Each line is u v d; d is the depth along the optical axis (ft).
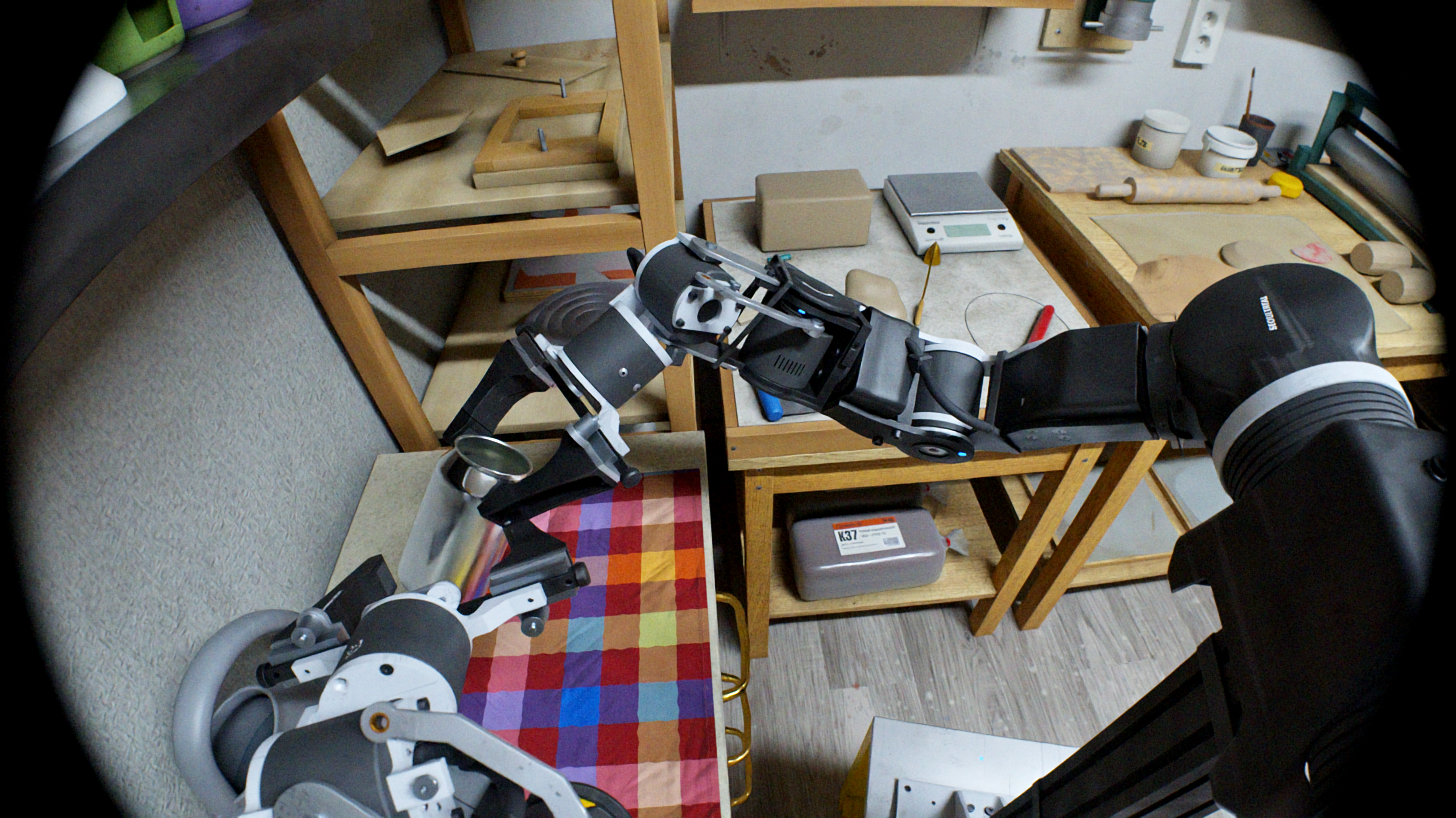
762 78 3.878
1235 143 3.873
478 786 0.797
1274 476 0.821
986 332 3.202
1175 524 4.441
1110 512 3.581
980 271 3.603
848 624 4.791
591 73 2.981
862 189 3.640
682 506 2.206
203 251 1.611
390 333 2.734
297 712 1.365
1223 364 1.011
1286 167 4.075
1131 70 3.910
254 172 1.837
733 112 4.019
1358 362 0.842
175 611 1.417
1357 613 0.612
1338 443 0.695
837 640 4.704
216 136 0.875
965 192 3.981
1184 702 1.074
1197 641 4.493
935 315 3.318
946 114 4.104
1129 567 4.281
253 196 1.833
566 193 2.035
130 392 1.340
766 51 3.762
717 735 1.662
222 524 1.629
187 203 1.545
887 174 4.392
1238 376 0.982
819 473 3.155
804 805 3.904
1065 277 3.794
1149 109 4.107
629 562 2.053
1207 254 3.219
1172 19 3.661
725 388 2.980
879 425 1.499
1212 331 1.058
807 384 1.543
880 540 4.081
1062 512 3.533
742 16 3.609
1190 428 1.227
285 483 1.933
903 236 3.909
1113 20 3.281
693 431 2.467
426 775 0.623
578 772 1.599
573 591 1.064
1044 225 3.975
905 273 3.612
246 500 1.740
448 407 2.859
